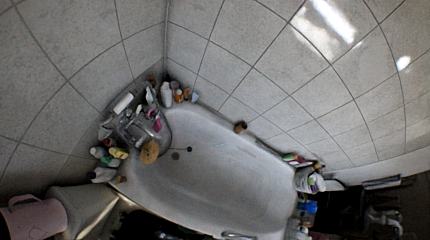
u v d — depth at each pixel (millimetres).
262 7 240
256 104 560
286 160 784
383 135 249
